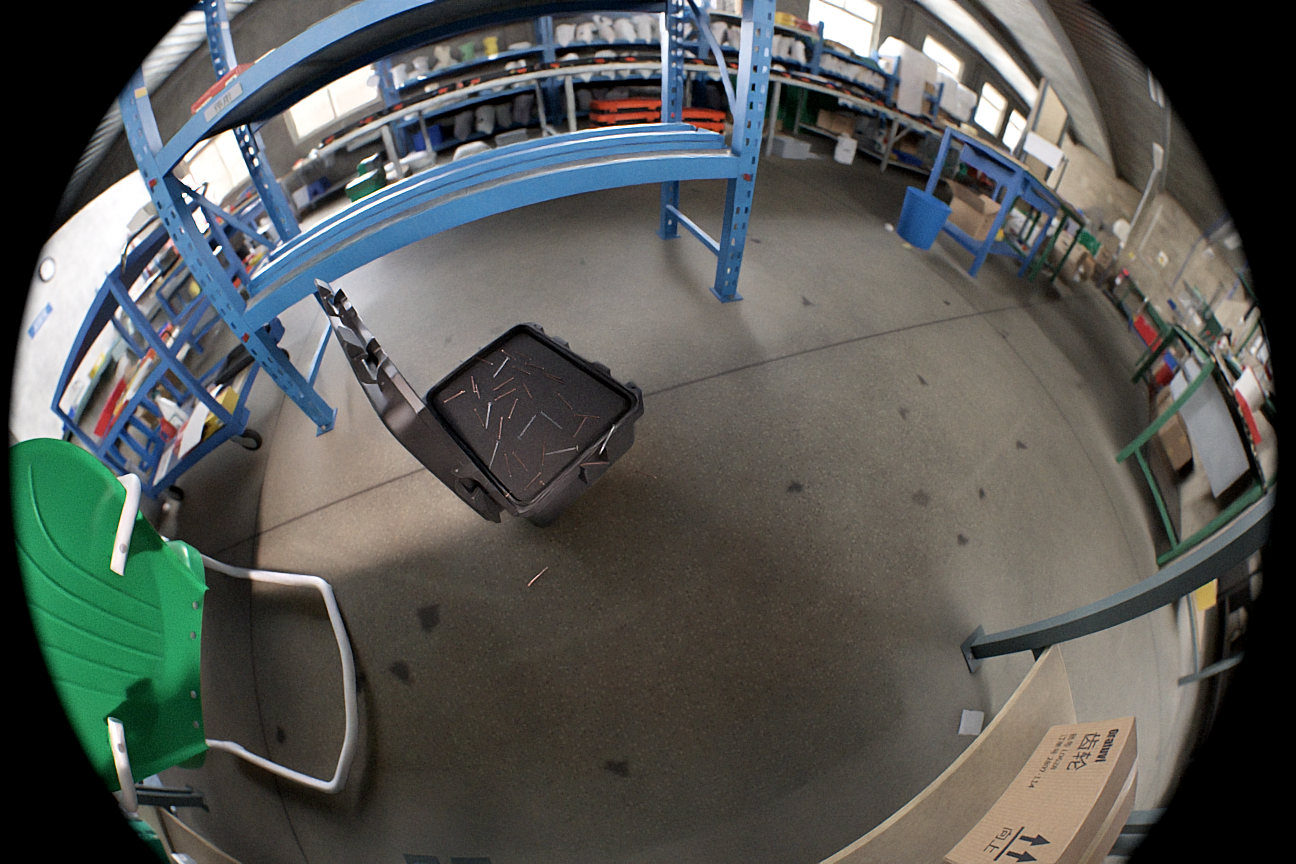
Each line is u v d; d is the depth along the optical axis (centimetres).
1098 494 64.9
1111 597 19.5
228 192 181.2
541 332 79.3
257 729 36.4
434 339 100.9
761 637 57.9
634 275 114.1
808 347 95.6
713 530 68.9
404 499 72.5
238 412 67.0
